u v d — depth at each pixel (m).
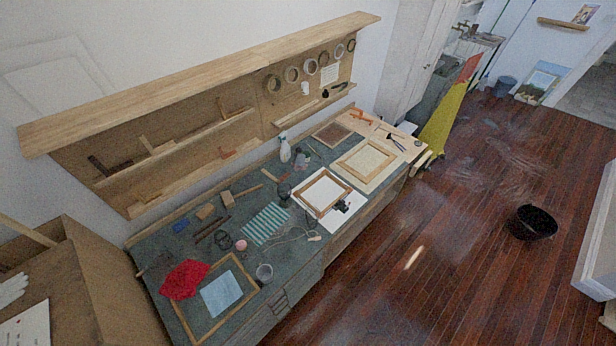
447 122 2.501
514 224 2.257
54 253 0.905
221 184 1.612
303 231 1.433
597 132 3.349
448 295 1.972
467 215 2.473
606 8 2.906
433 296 1.967
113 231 1.289
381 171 1.745
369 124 2.095
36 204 0.975
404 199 2.608
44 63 0.774
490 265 2.133
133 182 1.194
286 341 1.770
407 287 2.014
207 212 1.493
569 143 3.200
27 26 0.710
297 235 1.416
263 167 1.779
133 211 1.233
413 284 2.030
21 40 0.716
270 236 1.412
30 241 1.002
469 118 3.574
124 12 0.839
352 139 1.985
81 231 1.073
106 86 0.920
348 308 1.912
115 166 1.067
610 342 1.759
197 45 1.064
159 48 0.971
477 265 2.134
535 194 2.647
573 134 3.322
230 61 1.133
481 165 2.939
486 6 3.507
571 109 3.720
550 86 3.578
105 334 0.763
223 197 1.528
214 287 1.219
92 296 0.832
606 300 1.884
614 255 1.860
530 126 3.443
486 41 3.236
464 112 3.677
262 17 1.203
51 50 0.769
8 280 0.833
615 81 4.289
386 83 2.429
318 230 1.437
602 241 2.085
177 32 0.984
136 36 0.899
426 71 2.481
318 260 1.544
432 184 2.745
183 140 1.215
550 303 1.930
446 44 3.196
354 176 1.713
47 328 0.742
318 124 2.041
